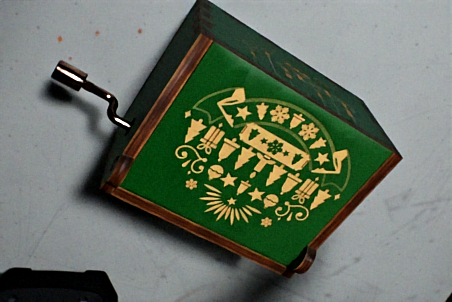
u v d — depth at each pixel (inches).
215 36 4.86
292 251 6.00
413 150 7.22
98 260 7.89
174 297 8.37
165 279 8.16
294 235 5.88
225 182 5.47
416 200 7.66
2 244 7.63
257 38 5.93
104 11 6.02
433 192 7.60
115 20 6.08
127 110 6.65
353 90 6.70
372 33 6.33
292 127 5.18
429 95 6.80
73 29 6.10
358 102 6.46
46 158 6.95
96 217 7.48
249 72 4.86
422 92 6.77
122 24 6.10
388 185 7.49
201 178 5.42
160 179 5.40
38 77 6.37
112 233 7.65
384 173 5.53
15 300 7.21
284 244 5.94
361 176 5.53
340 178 5.52
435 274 8.44
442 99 6.84
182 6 6.04
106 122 6.73
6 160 6.93
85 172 7.09
